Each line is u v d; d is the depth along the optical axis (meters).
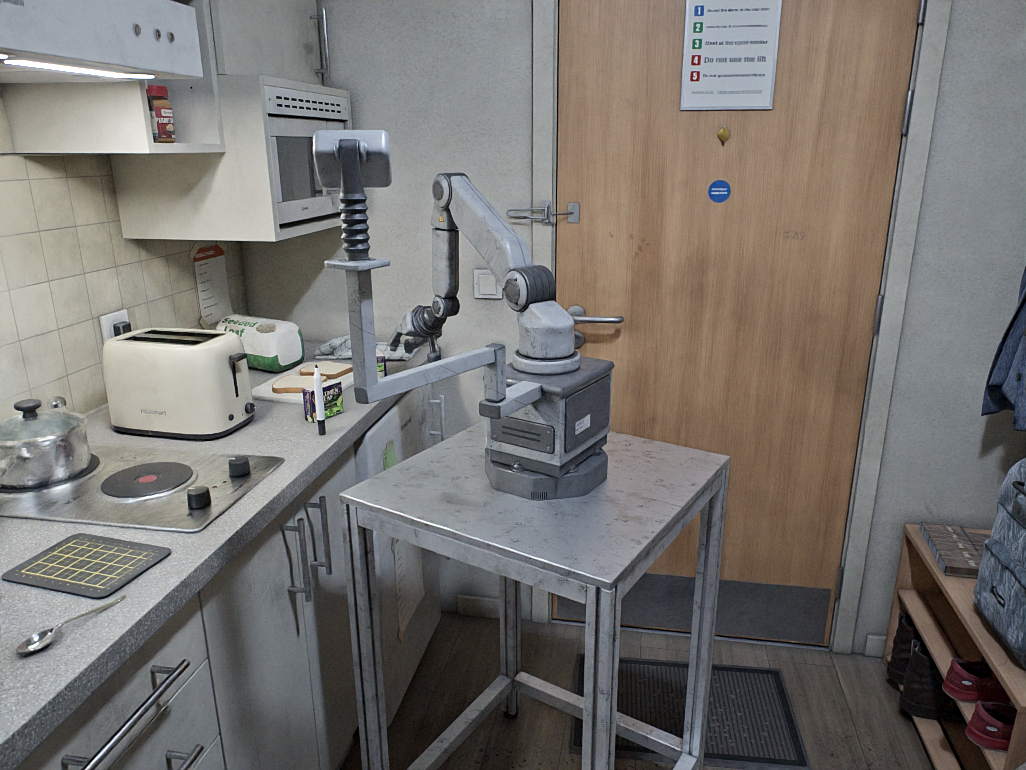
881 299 1.962
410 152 2.062
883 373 2.014
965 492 2.088
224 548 1.121
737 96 1.880
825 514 2.176
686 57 1.873
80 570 1.037
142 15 1.163
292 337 1.965
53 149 1.418
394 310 2.209
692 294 2.051
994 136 1.816
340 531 1.631
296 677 1.455
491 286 2.121
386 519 1.311
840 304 1.994
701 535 1.560
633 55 1.896
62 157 1.546
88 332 1.642
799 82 1.852
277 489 1.291
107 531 1.150
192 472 1.326
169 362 1.458
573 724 1.998
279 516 1.354
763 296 2.021
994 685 1.698
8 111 1.410
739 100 1.882
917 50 1.789
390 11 1.961
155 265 1.851
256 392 1.766
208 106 1.589
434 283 1.592
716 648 2.311
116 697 0.951
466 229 1.453
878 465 2.092
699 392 2.130
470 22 1.936
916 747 1.930
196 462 1.387
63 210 1.556
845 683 2.160
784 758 1.887
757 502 2.200
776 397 2.097
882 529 2.160
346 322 2.246
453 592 2.471
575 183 2.014
